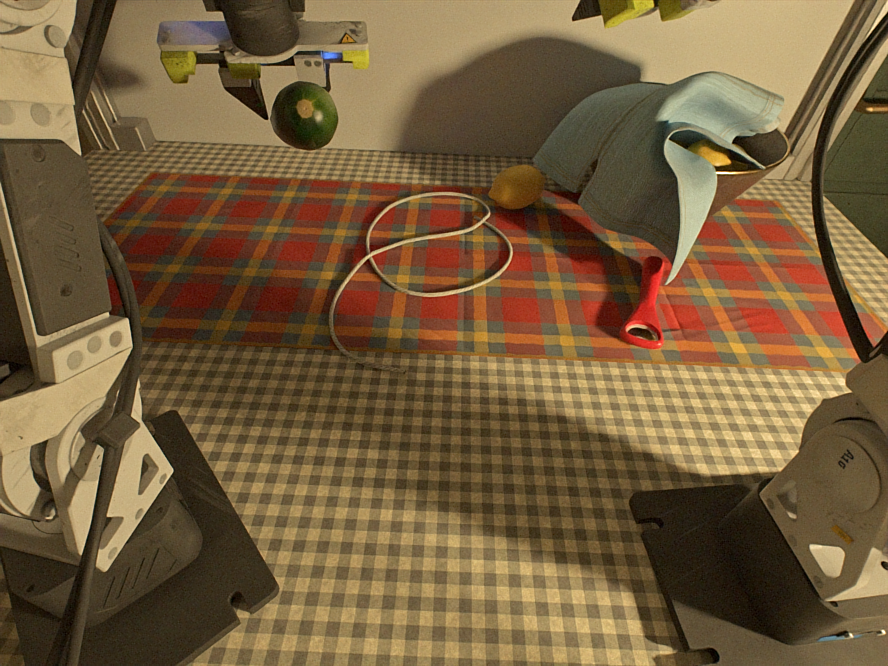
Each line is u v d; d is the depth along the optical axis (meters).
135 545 0.270
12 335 0.207
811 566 0.261
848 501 0.235
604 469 0.381
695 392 0.438
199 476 0.356
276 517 0.346
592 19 0.623
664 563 0.323
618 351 0.470
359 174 0.701
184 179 0.674
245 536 0.327
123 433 0.225
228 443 0.386
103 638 0.283
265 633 0.296
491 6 0.616
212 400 0.415
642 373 0.452
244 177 0.683
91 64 0.247
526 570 0.326
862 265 0.583
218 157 0.724
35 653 0.277
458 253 0.573
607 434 0.404
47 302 0.204
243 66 0.388
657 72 0.665
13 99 0.179
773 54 0.645
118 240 0.569
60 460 0.215
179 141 0.757
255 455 0.380
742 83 0.498
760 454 0.395
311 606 0.307
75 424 0.219
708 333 0.491
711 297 0.531
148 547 0.278
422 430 0.401
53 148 0.195
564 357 0.462
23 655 0.276
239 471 0.370
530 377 0.444
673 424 0.413
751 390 0.442
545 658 0.291
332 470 0.373
